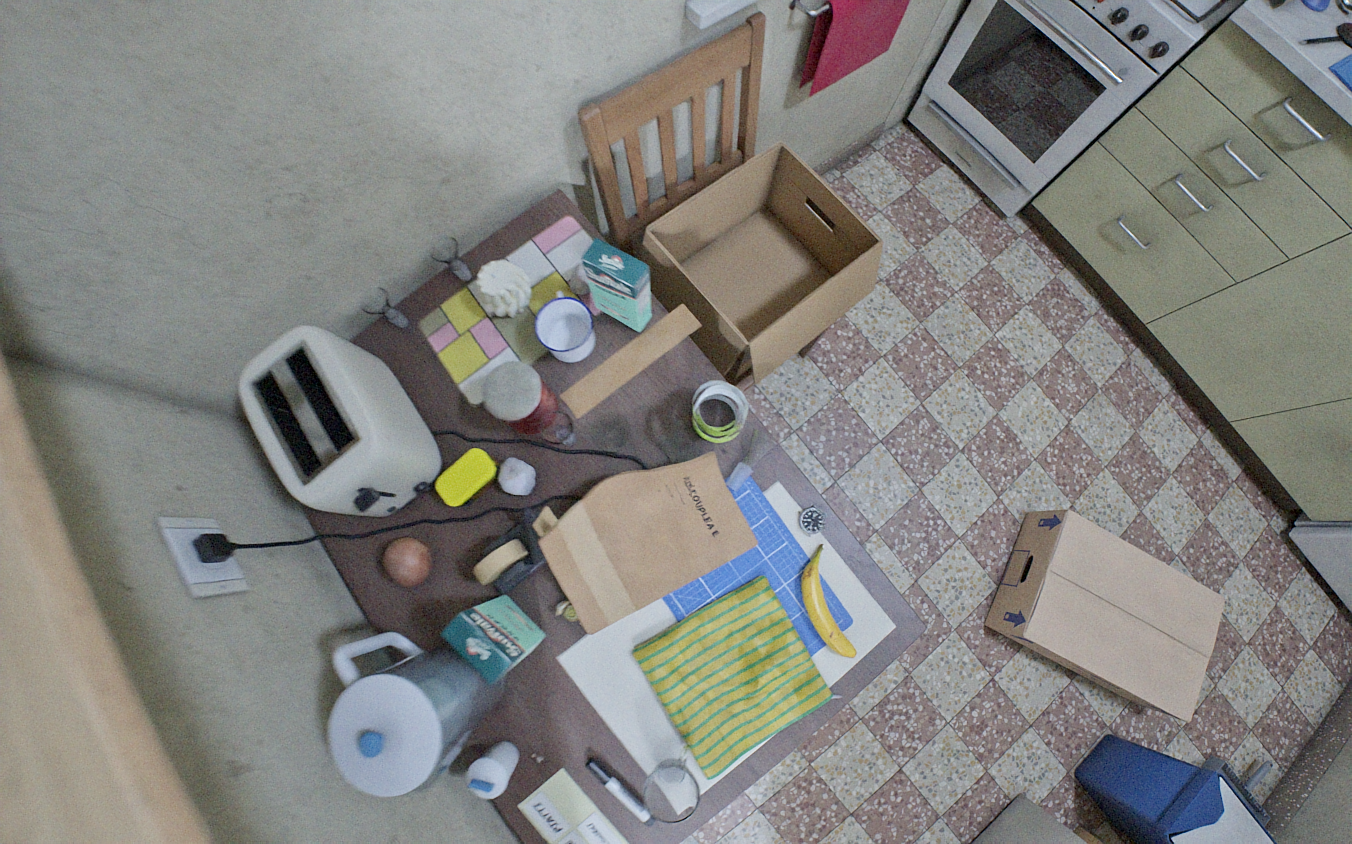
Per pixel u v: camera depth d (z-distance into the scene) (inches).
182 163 18.72
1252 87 37.99
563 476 31.67
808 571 29.70
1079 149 52.58
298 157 22.18
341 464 24.19
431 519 30.84
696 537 30.64
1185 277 53.00
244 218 22.59
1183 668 48.98
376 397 26.72
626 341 33.53
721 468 31.85
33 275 17.64
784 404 63.14
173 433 26.01
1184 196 48.07
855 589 30.31
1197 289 52.59
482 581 26.94
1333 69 33.18
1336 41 34.02
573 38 27.15
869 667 29.32
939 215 69.29
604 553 30.12
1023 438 62.46
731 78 35.85
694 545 30.49
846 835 52.46
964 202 69.89
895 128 72.54
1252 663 56.17
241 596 23.46
